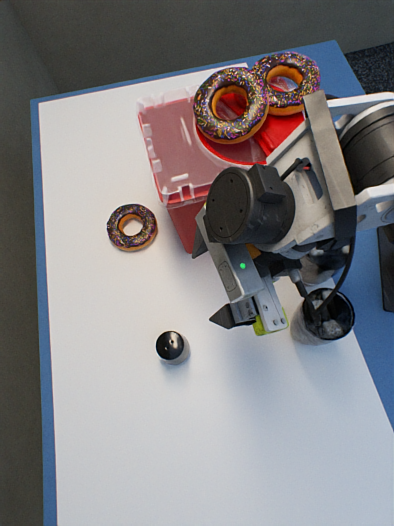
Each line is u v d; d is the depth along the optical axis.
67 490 0.530
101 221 0.712
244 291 0.276
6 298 0.782
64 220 0.716
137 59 1.725
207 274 0.659
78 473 0.538
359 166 0.229
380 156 0.215
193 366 0.594
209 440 0.549
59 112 0.835
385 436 0.543
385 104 0.224
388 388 0.571
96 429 0.561
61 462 0.545
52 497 0.529
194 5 1.559
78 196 0.738
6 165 0.954
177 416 0.565
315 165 0.233
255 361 0.594
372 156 0.219
